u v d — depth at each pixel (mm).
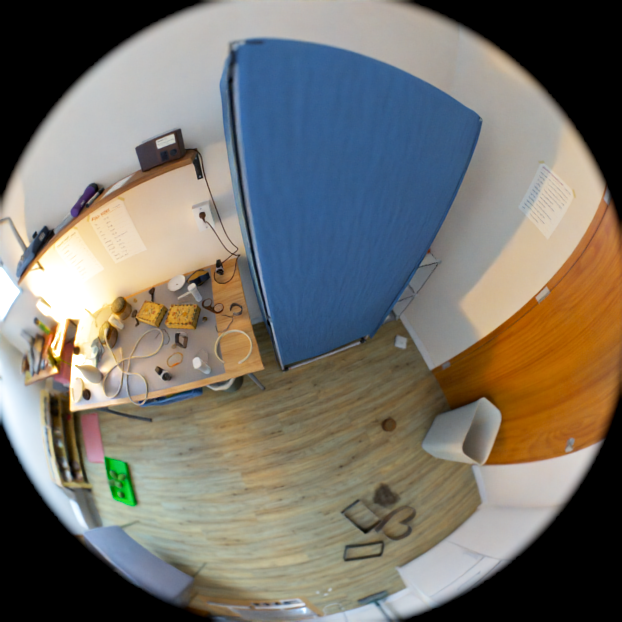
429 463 1004
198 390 1174
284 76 158
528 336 572
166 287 854
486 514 465
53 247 347
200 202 679
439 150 338
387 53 259
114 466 746
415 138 301
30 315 367
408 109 234
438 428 1039
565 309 333
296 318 810
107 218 486
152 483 787
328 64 145
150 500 686
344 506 871
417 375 1402
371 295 885
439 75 311
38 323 417
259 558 566
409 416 1226
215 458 1016
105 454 777
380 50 249
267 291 601
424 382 1368
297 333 930
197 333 734
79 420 843
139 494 683
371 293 869
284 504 876
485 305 838
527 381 569
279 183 337
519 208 462
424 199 489
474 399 980
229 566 461
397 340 1530
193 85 272
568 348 313
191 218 717
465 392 1066
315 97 205
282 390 1326
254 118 213
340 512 844
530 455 407
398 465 1025
